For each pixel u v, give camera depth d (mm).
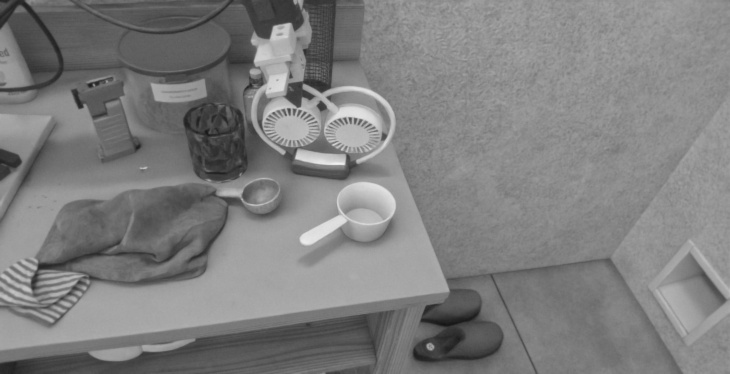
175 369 733
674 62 1170
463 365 1480
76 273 551
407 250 636
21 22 756
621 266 1775
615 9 1023
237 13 825
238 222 641
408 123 1136
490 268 1701
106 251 569
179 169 696
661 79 1203
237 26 841
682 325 1519
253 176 701
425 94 1084
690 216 1459
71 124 739
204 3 808
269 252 613
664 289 1602
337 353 775
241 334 782
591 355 1541
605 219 1625
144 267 569
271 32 545
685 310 1546
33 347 503
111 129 664
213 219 617
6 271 554
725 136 1321
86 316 531
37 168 671
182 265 560
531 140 1267
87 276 554
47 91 789
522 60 1073
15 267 558
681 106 1293
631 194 1550
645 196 1577
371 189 656
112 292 554
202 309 551
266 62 525
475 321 1514
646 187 1540
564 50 1076
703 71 1213
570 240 1676
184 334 544
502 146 1260
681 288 1598
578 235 1663
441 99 1105
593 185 1470
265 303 564
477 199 1401
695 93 1267
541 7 984
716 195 1365
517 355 1519
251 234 630
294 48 524
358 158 749
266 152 738
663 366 1534
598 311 1658
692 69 1200
